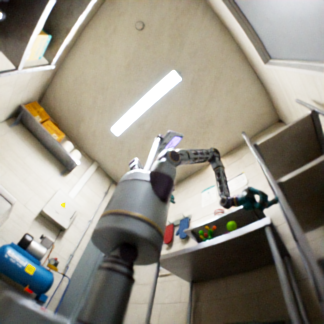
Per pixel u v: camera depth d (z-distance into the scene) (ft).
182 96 6.862
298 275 2.571
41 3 2.295
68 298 4.331
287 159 3.337
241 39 4.658
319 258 1.204
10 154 5.845
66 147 7.533
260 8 2.876
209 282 3.908
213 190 6.668
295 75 3.086
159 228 2.447
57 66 6.684
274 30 3.038
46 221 5.836
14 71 3.026
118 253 2.139
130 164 5.613
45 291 3.841
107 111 7.784
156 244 2.232
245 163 6.376
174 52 5.965
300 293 2.316
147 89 6.945
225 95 6.501
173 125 7.630
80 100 7.678
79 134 8.753
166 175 3.098
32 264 3.964
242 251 2.958
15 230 4.760
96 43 6.149
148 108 7.397
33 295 4.097
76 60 6.638
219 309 3.171
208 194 6.717
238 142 7.479
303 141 3.041
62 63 6.777
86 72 6.892
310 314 1.958
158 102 7.177
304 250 1.362
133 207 2.445
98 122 8.177
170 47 5.885
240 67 5.794
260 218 4.160
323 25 1.718
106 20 5.597
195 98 6.809
